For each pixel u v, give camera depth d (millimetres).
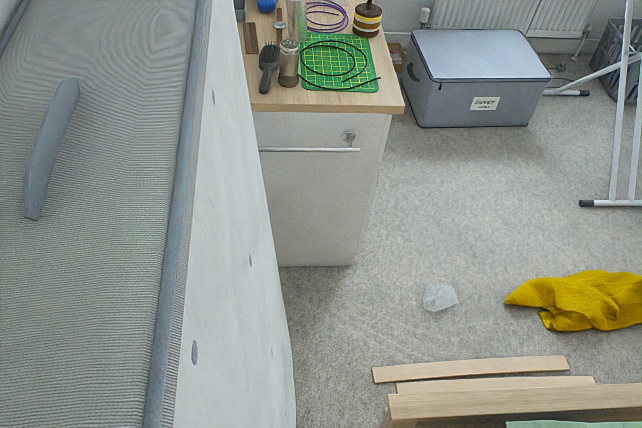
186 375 358
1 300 344
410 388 1751
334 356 1814
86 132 447
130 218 382
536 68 2552
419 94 2605
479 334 1916
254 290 824
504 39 2700
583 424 1134
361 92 1535
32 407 296
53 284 349
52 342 321
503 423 1355
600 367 1872
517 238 2228
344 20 1778
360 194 1770
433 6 2894
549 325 1949
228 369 491
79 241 371
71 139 443
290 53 1441
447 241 2186
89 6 583
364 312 1935
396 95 1539
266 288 954
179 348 338
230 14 808
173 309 351
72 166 421
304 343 1836
